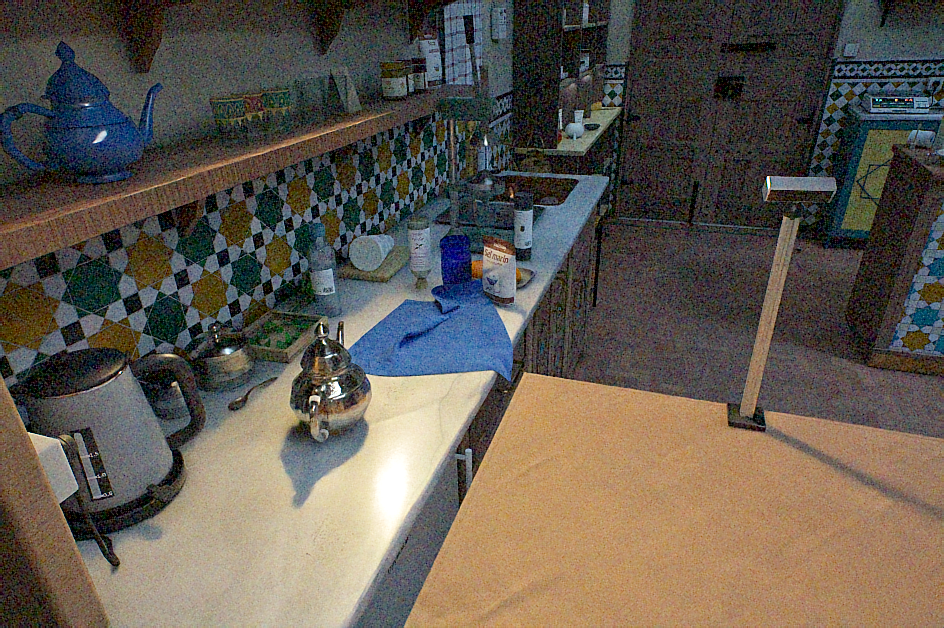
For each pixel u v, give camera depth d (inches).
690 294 142.40
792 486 36.42
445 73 84.70
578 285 96.63
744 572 30.98
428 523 42.13
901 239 104.62
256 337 51.49
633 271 155.90
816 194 34.40
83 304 39.43
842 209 160.50
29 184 34.05
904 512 34.47
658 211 192.00
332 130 48.42
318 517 33.63
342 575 30.10
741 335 123.91
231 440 40.03
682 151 181.93
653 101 179.09
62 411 30.56
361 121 52.39
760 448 39.59
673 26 168.79
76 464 31.64
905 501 35.22
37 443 25.36
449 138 68.20
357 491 35.38
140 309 43.70
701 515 34.47
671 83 175.03
